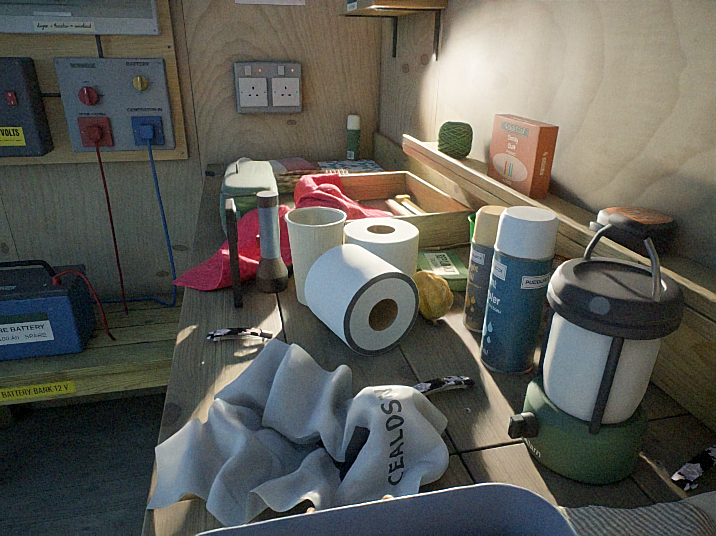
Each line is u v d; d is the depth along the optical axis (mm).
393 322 629
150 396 1935
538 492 445
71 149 1514
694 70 514
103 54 1432
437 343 666
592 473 445
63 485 1542
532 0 775
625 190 620
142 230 1679
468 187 834
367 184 1225
